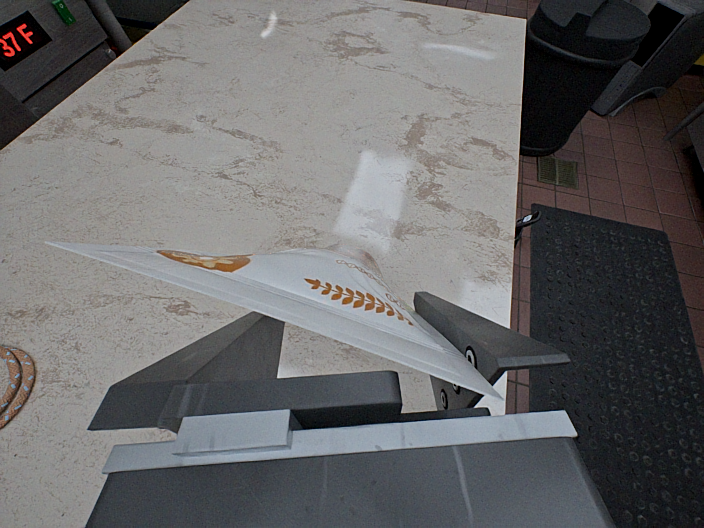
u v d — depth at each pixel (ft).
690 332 3.477
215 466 0.188
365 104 1.678
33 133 1.518
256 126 1.573
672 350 3.368
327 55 1.912
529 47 3.882
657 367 3.276
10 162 1.419
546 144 4.626
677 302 3.635
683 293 3.729
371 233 1.261
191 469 0.187
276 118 1.607
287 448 0.191
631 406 3.084
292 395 0.204
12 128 1.780
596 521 0.167
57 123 1.557
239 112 1.625
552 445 0.193
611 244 4.040
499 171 1.447
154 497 0.178
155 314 1.076
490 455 0.190
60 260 1.174
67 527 0.794
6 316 1.063
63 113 1.596
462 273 1.177
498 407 0.950
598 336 3.416
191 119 1.591
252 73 1.802
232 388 0.208
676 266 3.914
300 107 1.655
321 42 1.986
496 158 1.489
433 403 0.952
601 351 3.349
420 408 0.945
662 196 4.492
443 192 1.377
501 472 0.183
